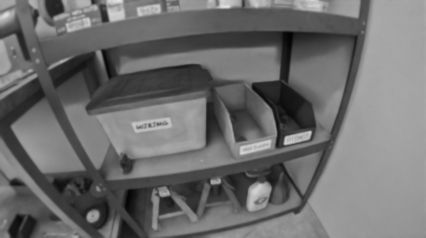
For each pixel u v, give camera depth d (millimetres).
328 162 671
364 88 460
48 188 342
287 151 555
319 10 397
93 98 472
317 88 696
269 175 1015
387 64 364
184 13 305
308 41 694
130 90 502
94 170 443
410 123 316
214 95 697
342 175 588
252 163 546
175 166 527
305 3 401
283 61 846
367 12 358
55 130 819
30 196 730
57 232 587
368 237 431
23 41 445
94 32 284
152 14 296
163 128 507
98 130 881
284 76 890
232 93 742
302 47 745
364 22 369
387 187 385
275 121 565
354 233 500
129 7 310
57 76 424
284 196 841
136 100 437
